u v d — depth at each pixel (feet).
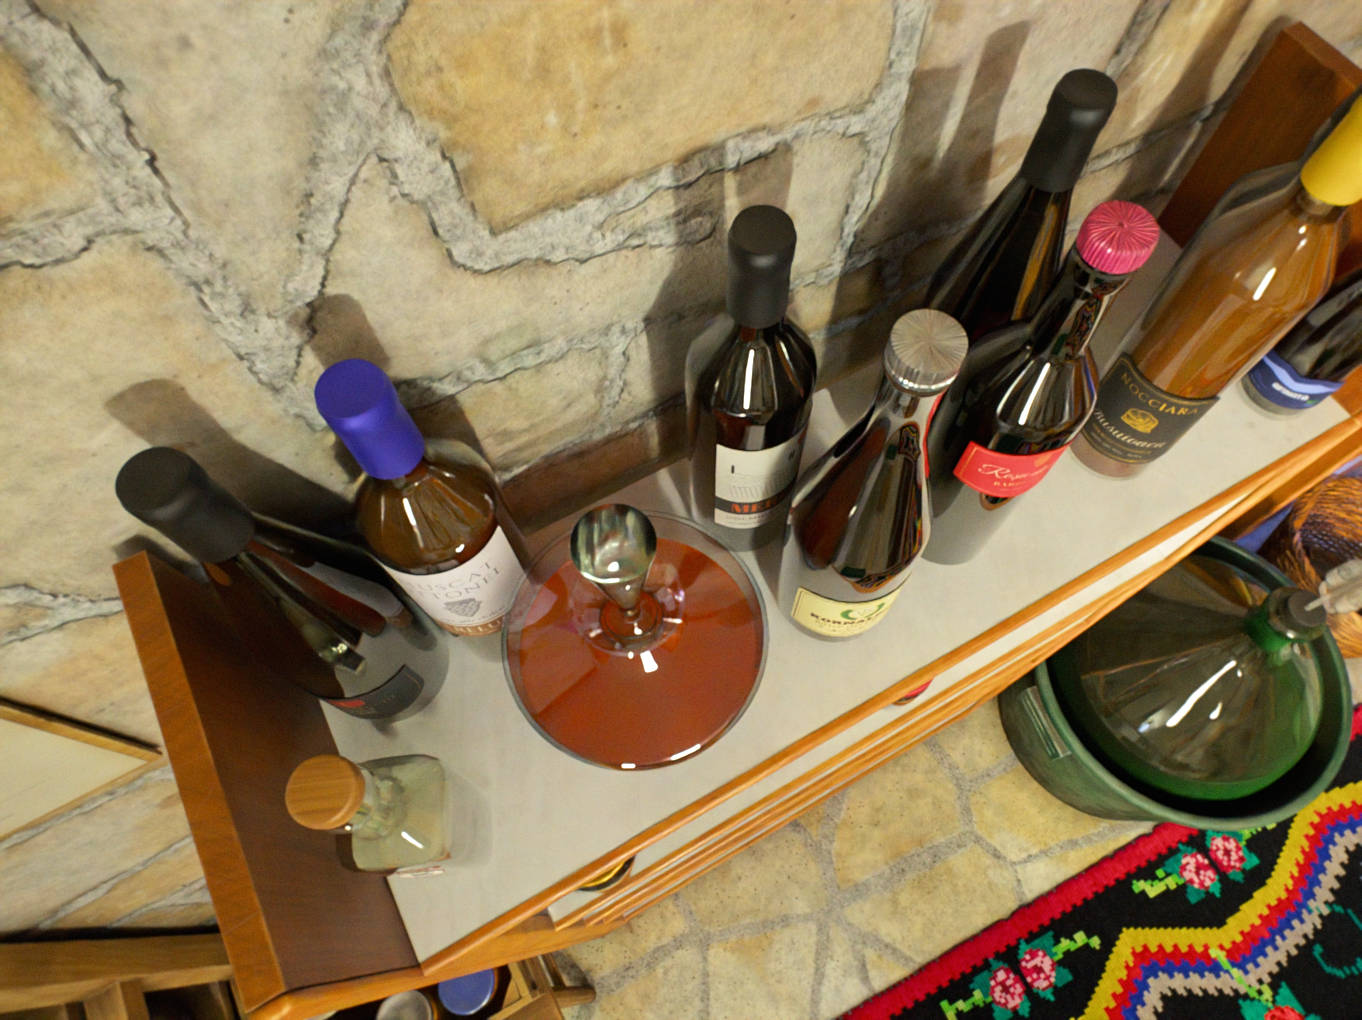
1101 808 5.183
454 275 1.391
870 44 1.429
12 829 2.069
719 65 1.302
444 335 1.480
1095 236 1.219
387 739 1.946
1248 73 2.168
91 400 1.229
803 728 1.949
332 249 1.236
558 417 1.867
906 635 2.035
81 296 1.098
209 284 1.178
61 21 0.854
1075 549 2.120
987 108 1.733
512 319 1.535
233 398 1.364
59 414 1.222
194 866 3.044
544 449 1.963
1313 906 5.339
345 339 1.381
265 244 1.169
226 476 1.499
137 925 3.269
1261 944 5.255
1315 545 6.287
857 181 1.730
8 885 2.404
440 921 1.794
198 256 1.131
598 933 4.496
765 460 1.684
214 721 1.408
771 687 1.988
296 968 1.264
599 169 1.355
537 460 1.986
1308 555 6.283
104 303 1.119
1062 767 5.059
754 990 5.196
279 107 1.027
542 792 1.897
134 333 1.174
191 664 1.431
